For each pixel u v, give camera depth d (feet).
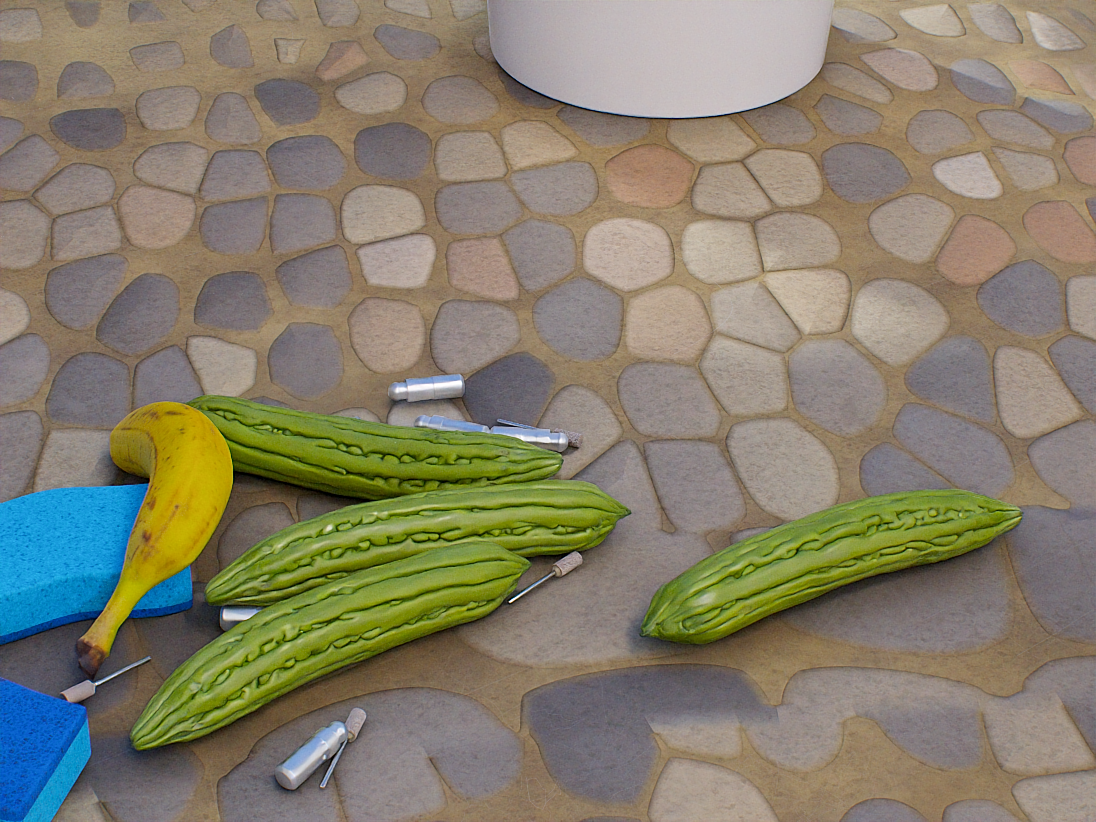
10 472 3.754
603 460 3.816
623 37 4.730
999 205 4.560
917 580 3.569
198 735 3.205
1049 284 4.313
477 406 3.939
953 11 5.317
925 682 3.371
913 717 3.308
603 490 3.747
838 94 4.949
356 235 4.410
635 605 3.505
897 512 3.522
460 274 4.298
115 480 3.742
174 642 3.411
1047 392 4.011
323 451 3.662
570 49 4.794
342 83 4.944
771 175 4.642
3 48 5.056
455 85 4.946
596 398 3.967
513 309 4.200
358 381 3.995
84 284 4.242
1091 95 4.974
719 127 4.810
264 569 3.392
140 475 3.679
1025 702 3.339
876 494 3.753
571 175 4.624
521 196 4.549
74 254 4.331
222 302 4.200
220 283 4.254
